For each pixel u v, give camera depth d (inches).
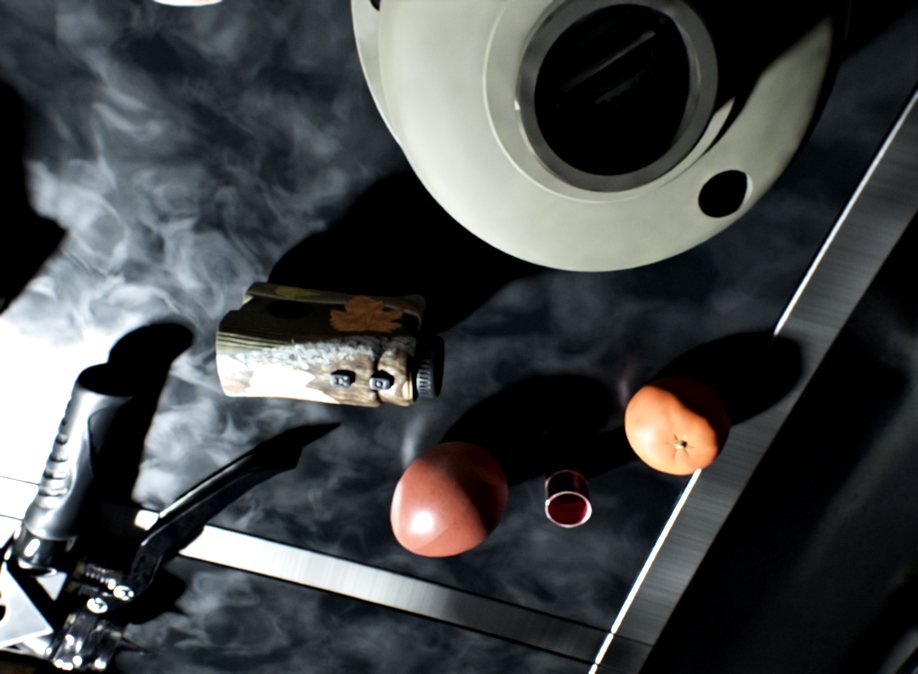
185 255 16.92
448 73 8.15
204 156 15.85
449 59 8.09
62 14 14.86
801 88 8.05
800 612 63.07
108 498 20.34
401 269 16.65
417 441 18.76
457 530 16.92
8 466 20.06
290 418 18.74
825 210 15.37
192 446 19.36
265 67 14.94
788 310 16.42
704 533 19.34
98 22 14.86
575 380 17.60
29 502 19.30
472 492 16.80
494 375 17.71
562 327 17.00
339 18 14.43
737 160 8.34
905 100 14.38
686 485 18.85
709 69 7.13
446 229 16.14
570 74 10.30
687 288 16.34
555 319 16.92
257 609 21.85
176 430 19.17
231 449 19.32
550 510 17.90
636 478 18.74
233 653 22.73
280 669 22.90
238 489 18.71
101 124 15.74
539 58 7.19
